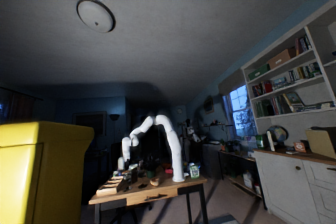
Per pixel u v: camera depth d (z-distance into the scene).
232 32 1.630
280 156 1.278
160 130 5.768
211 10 1.290
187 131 3.240
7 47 1.488
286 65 1.333
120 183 0.955
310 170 1.037
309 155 1.091
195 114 4.856
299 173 1.118
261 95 1.600
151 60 2.067
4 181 0.574
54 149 0.773
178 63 2.249
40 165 0.659
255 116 1.723
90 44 1.579
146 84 3.057
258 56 1.589
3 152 0.599
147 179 1.056
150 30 1.461
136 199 0.865
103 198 0.809
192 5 1.217
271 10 1.365
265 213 1.478
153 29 1.451
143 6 1.177
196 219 1.499
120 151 2.019
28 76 2.157
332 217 0.923
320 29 1.118
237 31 1.622
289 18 1.459
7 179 0.577
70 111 3.454
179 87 3.524
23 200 0.571
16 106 2.330
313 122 1.283
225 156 2.696
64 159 0.855
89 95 3.403
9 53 1.586
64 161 0.854
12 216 0.549
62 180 0.825
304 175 1.081
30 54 1.642
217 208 1.658
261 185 1.533
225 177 2.594
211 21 1.425
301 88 1.367
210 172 2.651
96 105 3.595
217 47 1.909
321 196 0.981
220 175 2.588
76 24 1.287
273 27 1.618
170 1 1.158
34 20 1.200
